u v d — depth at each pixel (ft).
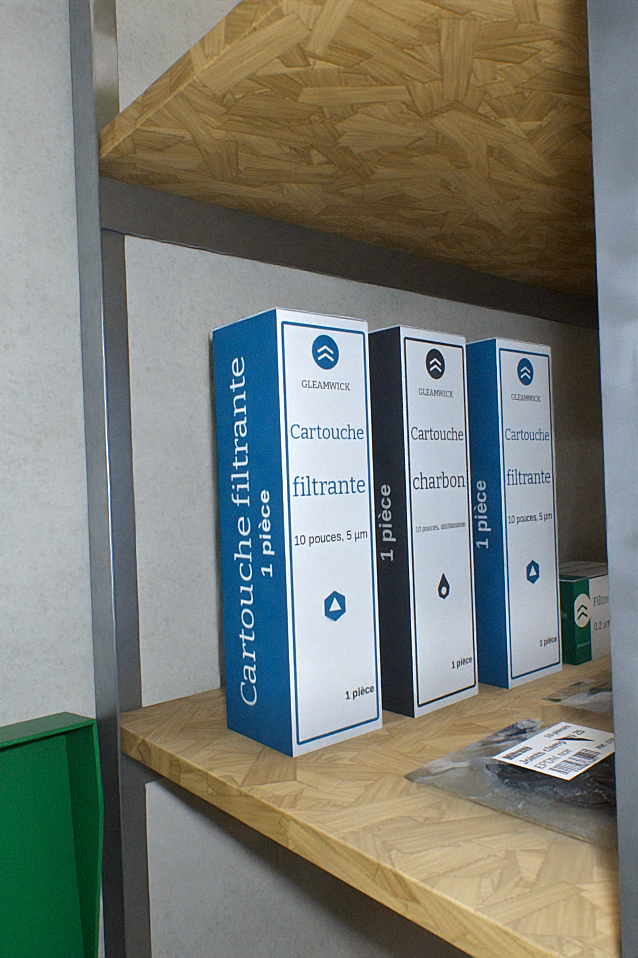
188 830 1.872
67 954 1.506
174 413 1.873
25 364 1.634
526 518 1.844
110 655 1.616
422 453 1.632
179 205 1.833
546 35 1.220
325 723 1.443
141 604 1.802
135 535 1.754
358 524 1.509
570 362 3.102
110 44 1.741
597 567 2.213
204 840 1.902
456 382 1.723
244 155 1.625
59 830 1.533
